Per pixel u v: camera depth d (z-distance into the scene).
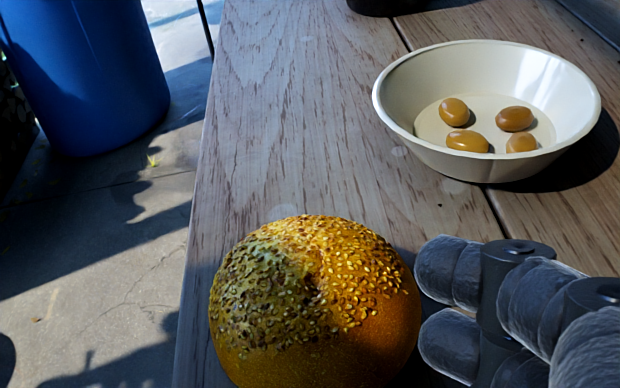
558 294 0.081
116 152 1.850
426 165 0.250
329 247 0.171
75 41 1.570
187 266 0.225
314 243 0.173
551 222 0.209
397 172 0.250
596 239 0.198
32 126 1.987
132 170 1.743
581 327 0.067
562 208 0.214
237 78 0.351
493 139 0.250
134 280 1.351
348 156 0.265
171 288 1.311
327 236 0.175
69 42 1.564
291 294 0.159
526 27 0.349
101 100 1.719
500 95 0.278
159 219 1.524
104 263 1.419
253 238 0.183
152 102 1.877
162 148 1.814
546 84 0.260
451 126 0.264
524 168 0.212
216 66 0.371
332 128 0.287
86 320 1.268
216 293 0.176
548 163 0.218
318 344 0.152
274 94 0.325
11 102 1.859
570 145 0.203
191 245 0.235
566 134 0.233
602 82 0.283
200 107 1.988
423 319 0.186
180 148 1.794
